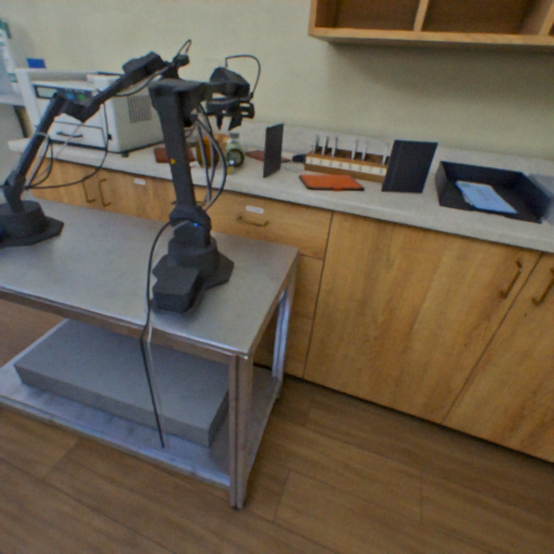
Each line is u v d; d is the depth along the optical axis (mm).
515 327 967
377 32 924
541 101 1081
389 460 1230
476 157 1185
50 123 931
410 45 1076
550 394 1033
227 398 1176
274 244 1057
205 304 781
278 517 1053
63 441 1215
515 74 1070
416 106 1208
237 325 726
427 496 1133
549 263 851
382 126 1280
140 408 1078
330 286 1127
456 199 1007
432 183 1153
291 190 987
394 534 1034
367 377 1271
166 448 1068
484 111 1145
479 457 1261
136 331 735
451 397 1176
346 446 1266
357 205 929
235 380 719
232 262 931
